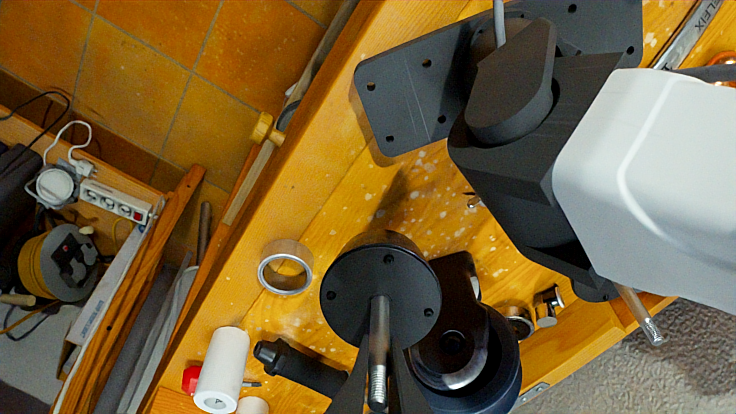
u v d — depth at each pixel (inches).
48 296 38.30
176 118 46.39
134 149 48.53
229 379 14.37
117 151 48.59
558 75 5.83
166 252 58.72
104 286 36.01
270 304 15.40
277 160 14.16
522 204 5.91
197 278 30.17
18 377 37.28
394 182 12.26
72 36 40.01
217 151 49.14
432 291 9.10
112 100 44.64
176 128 47.13
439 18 9.53
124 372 45.76
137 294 33.30
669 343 16.77
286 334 16.52
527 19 8.73
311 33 41.39
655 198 3.84
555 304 14.83
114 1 38.33
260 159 32.15
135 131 47.11
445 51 9.57
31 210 41.76
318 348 17.14
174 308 43.25
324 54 27.47
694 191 3.56
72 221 44.35
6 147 37.82
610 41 9.42
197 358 17.48
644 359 17.52
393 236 9.47
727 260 3.41
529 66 5.96
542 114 5.54
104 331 29.29
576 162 4.56
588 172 4.40
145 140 47.88
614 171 4.19
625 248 4.63
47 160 39.47
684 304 16.93
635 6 8.90
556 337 18.60
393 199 12.64
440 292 9.21
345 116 10.96
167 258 59.43
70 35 39.93
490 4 9.35
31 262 36.63
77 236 41.31
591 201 4.44
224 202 53.68
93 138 47.37
